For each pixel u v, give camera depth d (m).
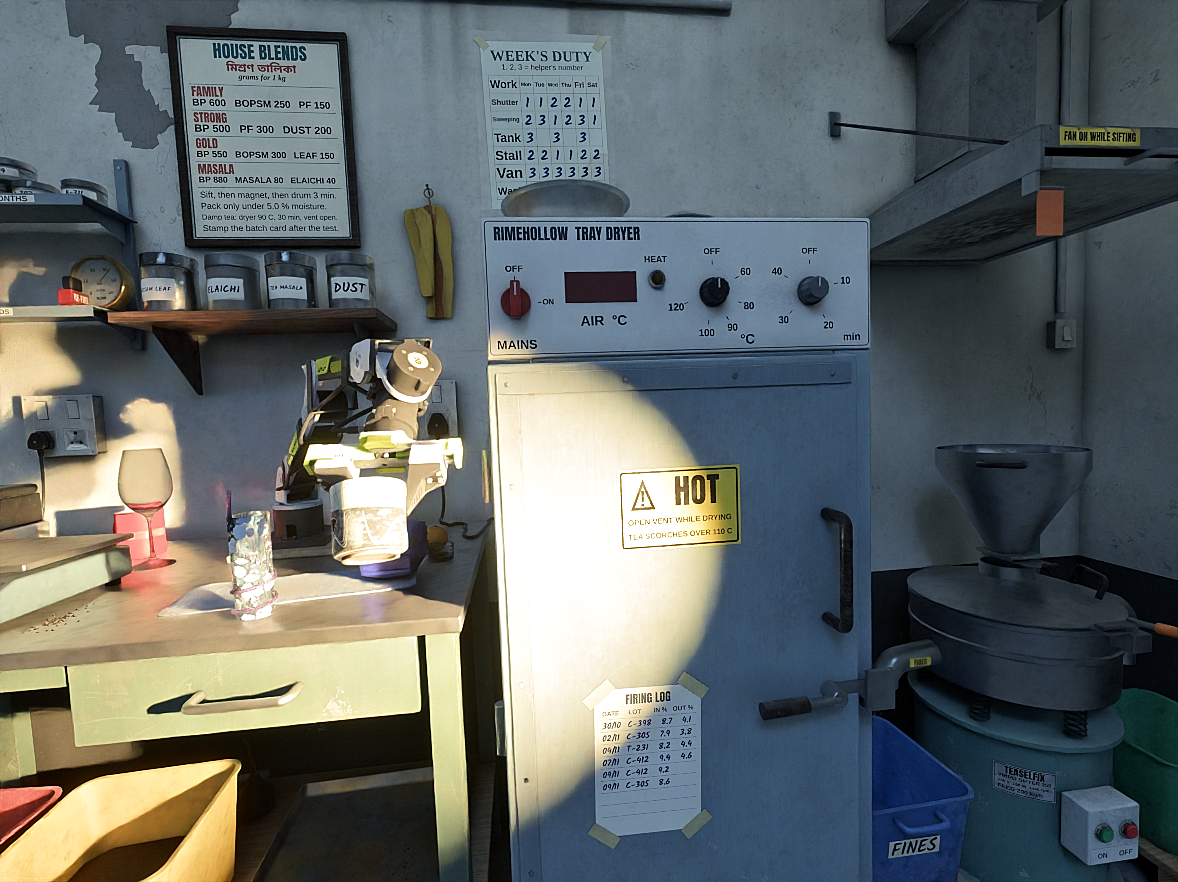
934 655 1.133
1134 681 1.406
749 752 0.730
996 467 1.028
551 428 0.671
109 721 0.653
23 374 1.187
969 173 0.969
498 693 1.359
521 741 0.689
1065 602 1.047
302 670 0.677
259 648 0.658
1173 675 1.319
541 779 0.698
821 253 0.743
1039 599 1.059
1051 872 1.037
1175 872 1.060
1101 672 0.998
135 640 0.649
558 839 0.705
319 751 1.314
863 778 0.800
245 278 1.114
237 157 1.205
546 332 0.705
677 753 0.717
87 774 1.254
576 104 1.292
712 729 0.722
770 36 1.338
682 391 0.688
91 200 1.057
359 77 1.232
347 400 0.912
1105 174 0.889
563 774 0.701
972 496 1.132
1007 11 1.229
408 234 1.247
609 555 0.690
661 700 0.710
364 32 1.227
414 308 1.277
